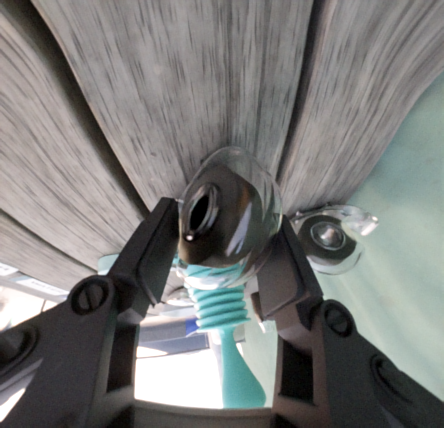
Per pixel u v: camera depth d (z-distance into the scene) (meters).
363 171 0.128
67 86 0.053
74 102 0.058
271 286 0.053
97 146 0.075
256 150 0.093
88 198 0.095
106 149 0.083
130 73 0.053
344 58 0.058
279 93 0.070
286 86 0.067
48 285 0.191
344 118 0.084
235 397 0.098
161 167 0.090
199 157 0.090
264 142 0.090
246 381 0.109
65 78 0.051
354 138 0.097
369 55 0.057
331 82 0.067
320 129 0.089
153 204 0.112
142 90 0.059
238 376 0.113
